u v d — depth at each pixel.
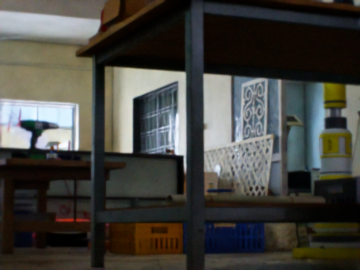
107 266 3.230
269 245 5.318
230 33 2.901
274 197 3.113
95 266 3.142
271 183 9.313
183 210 2.436
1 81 13.393
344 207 2.582
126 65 3.273
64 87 13.792
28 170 4.765
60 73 13.788
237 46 3.109
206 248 5.175
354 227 4.008
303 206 2.524
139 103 13.279
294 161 15.351
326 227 4.002
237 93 10.137
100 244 3.158
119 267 3.148
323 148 4.082
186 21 2.460
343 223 3.986
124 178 8.881
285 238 5.302
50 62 13.739
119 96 13.825
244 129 9.940
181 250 4.756
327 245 3.964
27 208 7.135
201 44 2.438
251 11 2.518
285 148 9.111
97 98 3.209
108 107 14.056
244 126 9.943
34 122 4.708
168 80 11.990
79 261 3.713
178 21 2.560
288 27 2.813
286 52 3.215
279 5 2.534
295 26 2.799
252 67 3.489
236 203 2.437
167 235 4.733
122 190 8.857
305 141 15.483
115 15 2.914
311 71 3.602
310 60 3.369
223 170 10.126
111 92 14.102
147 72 12.737
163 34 2.914
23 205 7.194
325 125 4.112
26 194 7.167
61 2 10.648
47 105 13.839
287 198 3.132
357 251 3.871
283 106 9.152
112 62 3.251
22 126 4.684
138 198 8.909
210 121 10.703
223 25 2.786
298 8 2.568
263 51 3.197
